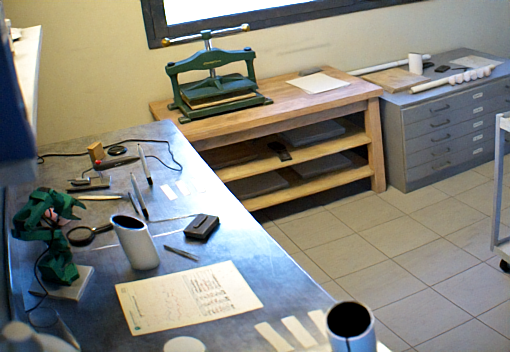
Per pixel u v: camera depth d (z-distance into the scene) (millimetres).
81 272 1050
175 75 2588
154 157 1606
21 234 917
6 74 556
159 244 1230
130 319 911
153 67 2854
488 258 2339
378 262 2394
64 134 2634
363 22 3491
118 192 1508
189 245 1233
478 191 2999
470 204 2864
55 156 1763
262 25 3129
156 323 909
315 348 859
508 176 3138
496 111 3252
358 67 3539
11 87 562
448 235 2579
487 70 3213
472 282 2167
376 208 2909
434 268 2308
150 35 2798
